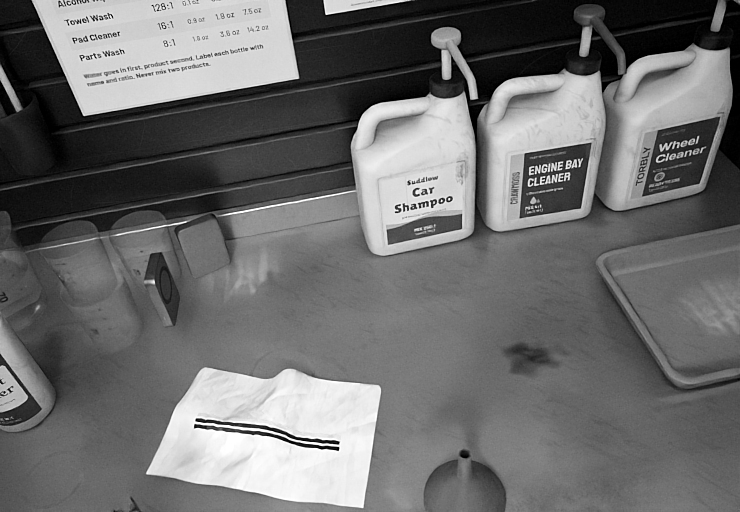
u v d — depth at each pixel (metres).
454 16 0.942
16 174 0.991
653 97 0.960
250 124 1.001
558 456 0.781
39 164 0.910
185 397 0.887
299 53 0.939
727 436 0.778
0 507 0.805
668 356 0.864
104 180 1.023
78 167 1.001
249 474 0.788
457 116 0.927
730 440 0.774
